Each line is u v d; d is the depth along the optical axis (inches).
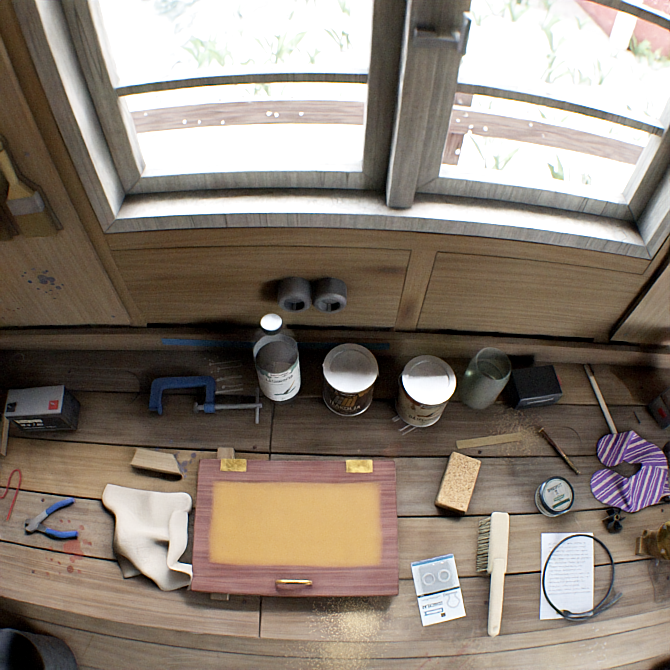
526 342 41.92
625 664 60.68
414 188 29.39
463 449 40.80
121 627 65.55
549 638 63.60
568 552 36.60
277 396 41.10
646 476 38.73
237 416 42.35
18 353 45.44
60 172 26.96
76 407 41.96
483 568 36.54
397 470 40.18
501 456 40.57
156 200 31.74
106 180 28.81
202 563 35.74
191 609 35.55
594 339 41.74
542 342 41.91
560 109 24.03
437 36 19.79
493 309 38.97
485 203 31.28
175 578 36.24
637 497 38.14
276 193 31.62
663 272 31.48
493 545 35.02
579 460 40.04
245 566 35.67
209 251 34.29
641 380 43.24
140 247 33.81
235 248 33.99
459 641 64.43
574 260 32.67
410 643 64.66
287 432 41.70
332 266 35.47
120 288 38.16
